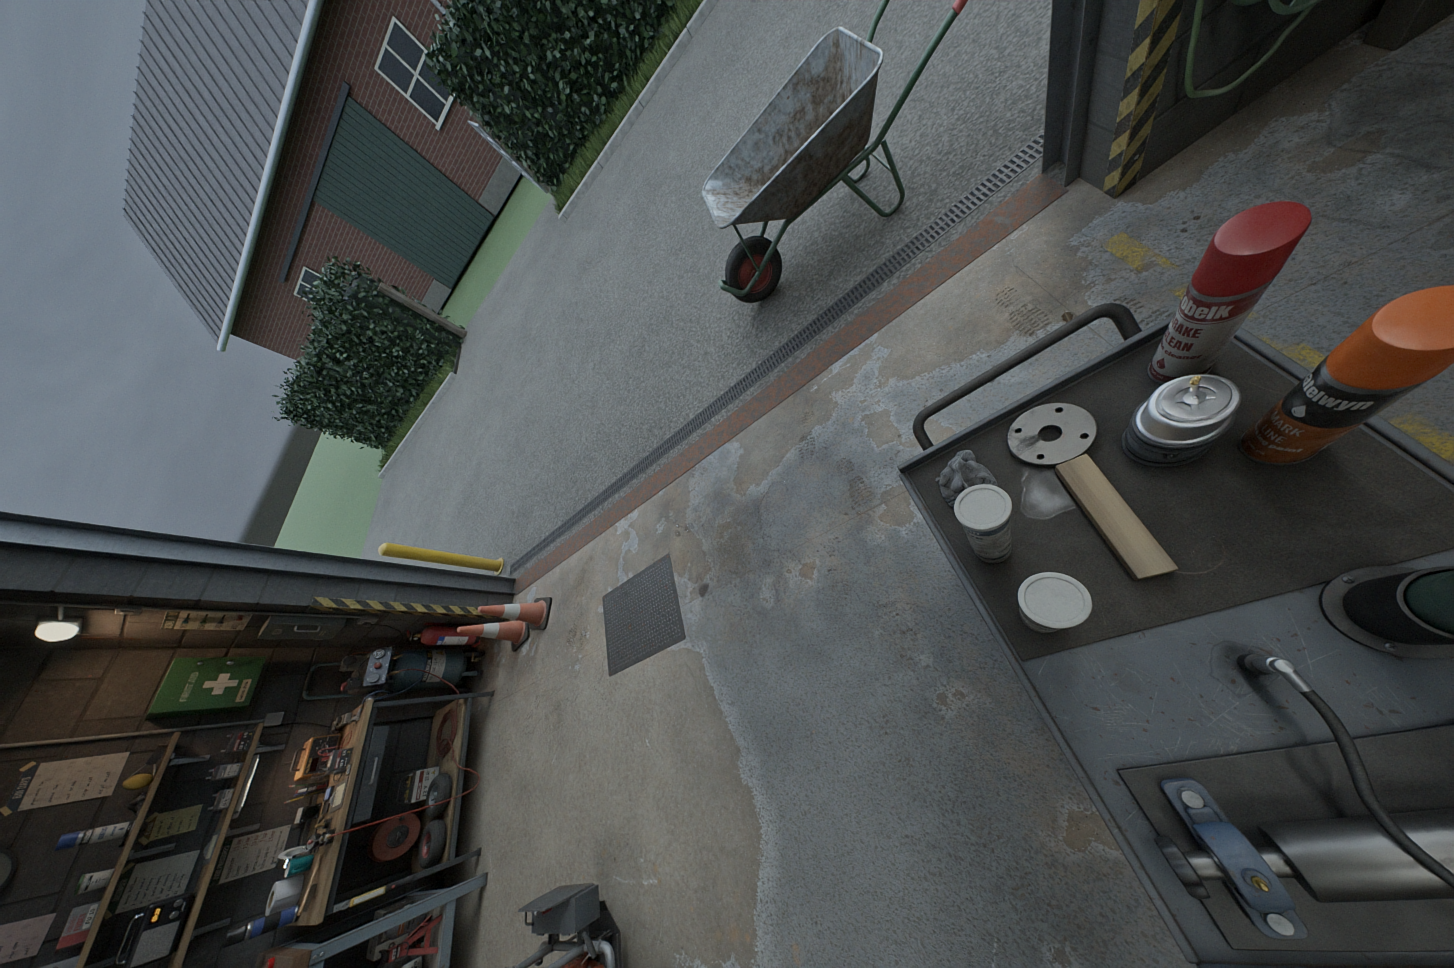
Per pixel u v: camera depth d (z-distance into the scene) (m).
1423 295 0.316
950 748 1.240
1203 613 0.493
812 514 1.786
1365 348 0.335
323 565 2.520
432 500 5.900
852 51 1.668
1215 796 0.448
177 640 2.340
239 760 2.401
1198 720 0.474
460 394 6.741
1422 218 0.981
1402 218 1.000
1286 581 0.463
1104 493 0.564
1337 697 0.424
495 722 2.968
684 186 3.605
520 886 2.279
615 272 4.047
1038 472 0.637
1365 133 1.081
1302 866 0.370
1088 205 1.451
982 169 1.764
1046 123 1.443
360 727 2.447
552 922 1.646
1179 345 0.508
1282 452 0.467
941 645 1.332
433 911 2.363
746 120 3.230
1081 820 1.036
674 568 2.247
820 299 2.146
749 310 2.504
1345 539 0.447
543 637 2.899
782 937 1.382
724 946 1.493
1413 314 0.316
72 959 1.688
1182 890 0.448
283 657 2.735
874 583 1.527
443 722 3.042
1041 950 1.017
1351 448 0.462
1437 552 0.413
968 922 1.111
